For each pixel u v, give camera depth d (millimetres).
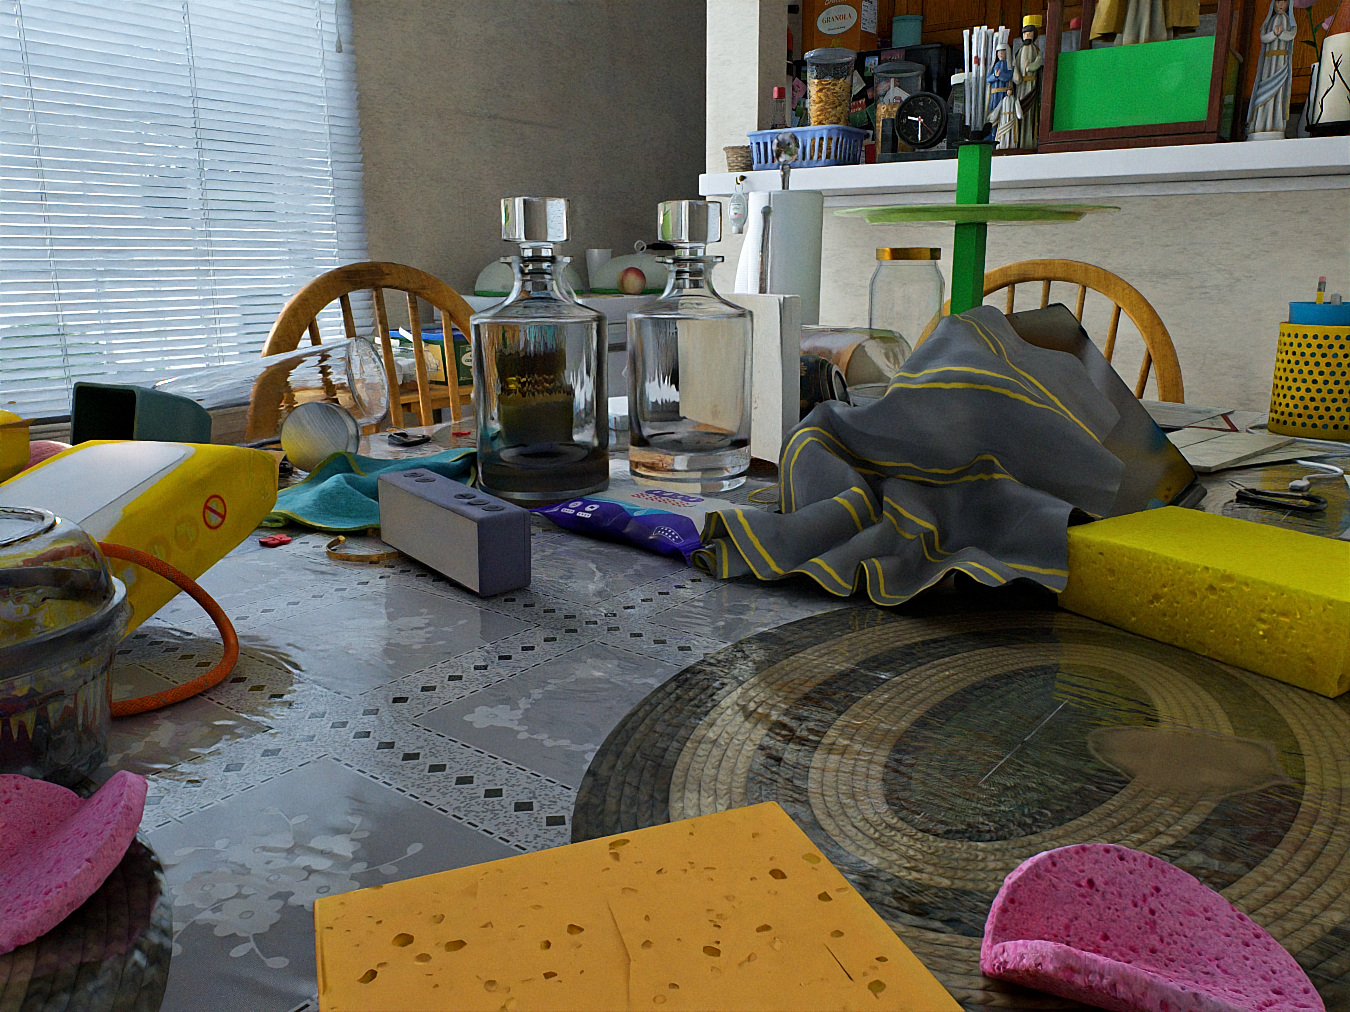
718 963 204
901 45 3723
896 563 598
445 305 1429
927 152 1784
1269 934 281
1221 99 1529
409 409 2358
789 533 621
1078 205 1164
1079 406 688
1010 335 715
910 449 654
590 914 219
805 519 623
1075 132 1645
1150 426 827
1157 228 1764
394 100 2745
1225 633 495
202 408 917
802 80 3809
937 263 1994
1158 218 1761
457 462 936
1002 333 706
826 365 1030
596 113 3411
